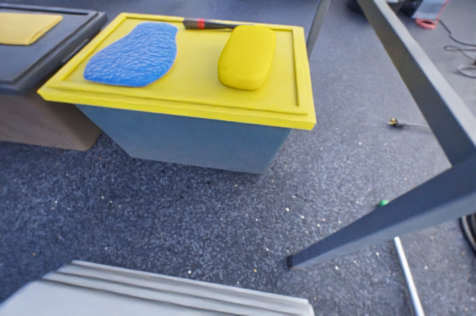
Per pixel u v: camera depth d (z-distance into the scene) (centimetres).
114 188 62.1
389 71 99.9
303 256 41.5
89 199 59.9
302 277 49.3
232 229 55.5
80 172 65.1
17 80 43.0
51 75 50.8
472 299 47.2
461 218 57.4
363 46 113.5
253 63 38.6
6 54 48.7
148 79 40.9
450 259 52.0
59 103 54.6
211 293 44.3
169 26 54.1
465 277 49.7
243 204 59.7
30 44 51.5
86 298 37.2
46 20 57.7
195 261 50.9
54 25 57.6
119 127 52.1
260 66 38.6
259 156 54.8
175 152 60.0
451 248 53.5
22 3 141.4
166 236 54.3
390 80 95.6
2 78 42.1
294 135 75.3
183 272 49.5
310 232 55.4
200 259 51.2
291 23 129.0
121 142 59.4
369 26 128.0
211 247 52.9
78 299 36.9
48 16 59.2
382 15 25.4
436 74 18.0
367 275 49.7
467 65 101.1
